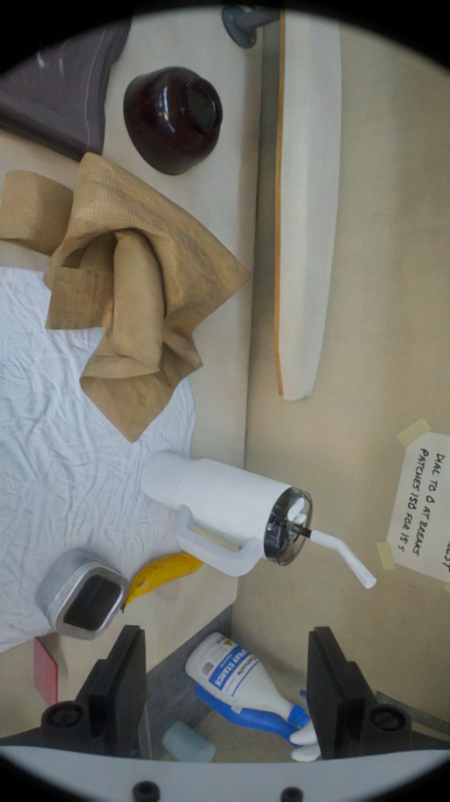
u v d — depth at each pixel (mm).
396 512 507
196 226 337
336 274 512
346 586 577
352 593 572
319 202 415
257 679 591
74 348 362
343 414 539
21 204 275
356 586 566
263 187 562
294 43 345
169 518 518
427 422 465
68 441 374
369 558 545
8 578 342
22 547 350
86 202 265
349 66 438
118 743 85
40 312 328
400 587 518
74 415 373
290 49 349
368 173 458
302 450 593
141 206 288
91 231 276
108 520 432
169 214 312
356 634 577
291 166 378
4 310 302
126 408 416
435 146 399
